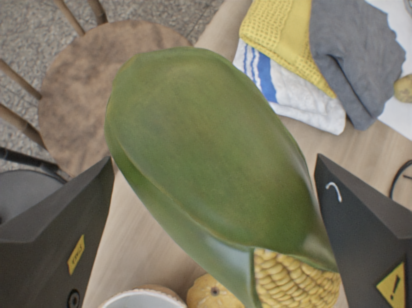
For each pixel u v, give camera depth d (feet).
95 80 2.437
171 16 4.235
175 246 1.286
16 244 0.222
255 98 0.379
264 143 0.356
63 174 3.730
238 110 0.348
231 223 0.336
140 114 0.332
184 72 0.340
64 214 0.294
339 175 0.344
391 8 1.609
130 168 0.358
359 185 0.321
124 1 4.253
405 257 0.220
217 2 4.325
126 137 0.340
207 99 0.335
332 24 1.218
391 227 0.248
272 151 0.360
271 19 1.306
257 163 0.343
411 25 1.597
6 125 3.802
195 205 0.334
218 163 0.329
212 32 1.487
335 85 1.285
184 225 0.360
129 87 0.352
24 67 3.976
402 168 1.410
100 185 0.370
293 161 0.388
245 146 0.341
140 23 2.548
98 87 2.427
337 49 1.166
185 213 0.346
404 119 1.463
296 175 0.379
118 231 1.283
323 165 0.379
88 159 2.309
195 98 0.332
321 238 0.385
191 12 4.265
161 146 0.328
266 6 1.319
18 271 0.222
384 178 1.394
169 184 0.336
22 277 0.226
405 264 0.219
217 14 1.511
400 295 0.222
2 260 0.204
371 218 0.274
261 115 0.370
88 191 0.342
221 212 0.332
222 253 0.362
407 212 0.266
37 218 0.275
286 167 0.368
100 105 2.400
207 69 0.350
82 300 0.326
